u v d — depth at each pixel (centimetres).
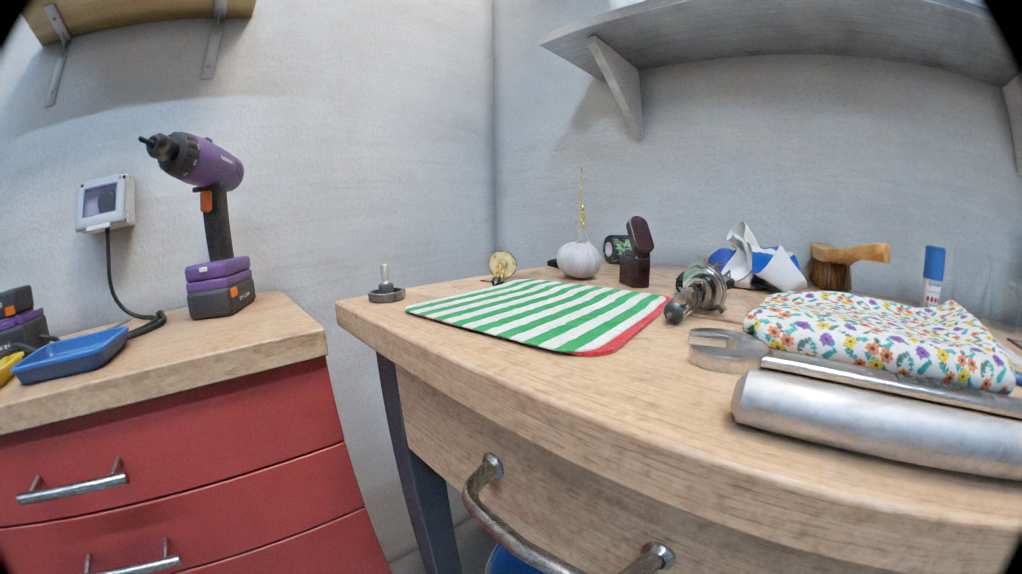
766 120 40.9
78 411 12.2
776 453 8.3
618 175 64.4
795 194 40.7
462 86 76.8
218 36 34.5
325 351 31.2
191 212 41.3
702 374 14.8
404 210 72.9
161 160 21.1
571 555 18.5
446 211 80.9
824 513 5.9
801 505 6.5
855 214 33.4
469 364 17.4
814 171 37.2
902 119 22.0
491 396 16.3
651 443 10.4
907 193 25.1
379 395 75.2
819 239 39.1
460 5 69.8
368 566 37.9
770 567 9.2
